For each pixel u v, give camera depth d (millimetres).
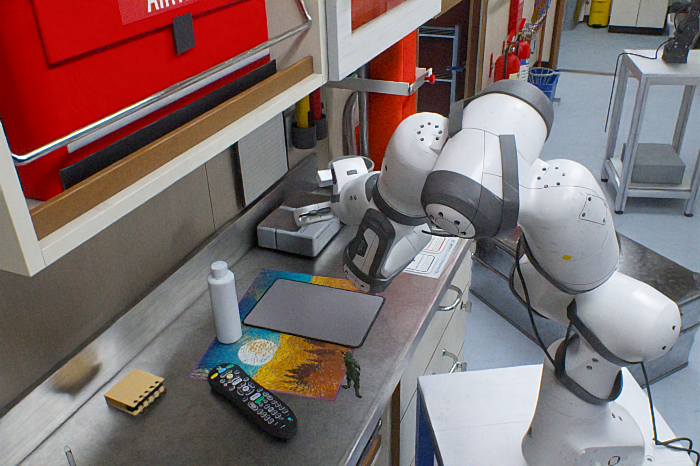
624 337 916
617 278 952
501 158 769
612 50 6081
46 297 1058
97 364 1162
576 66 5668
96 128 634
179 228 1353
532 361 2397
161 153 740
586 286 873
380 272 1115
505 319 2614
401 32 1299
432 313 1364
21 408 1021
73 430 1096
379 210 986
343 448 1044
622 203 3310
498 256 2552
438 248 1561
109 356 1187
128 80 708
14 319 1008
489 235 796
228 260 1506
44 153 582
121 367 1224
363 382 1174
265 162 1599
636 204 3434
